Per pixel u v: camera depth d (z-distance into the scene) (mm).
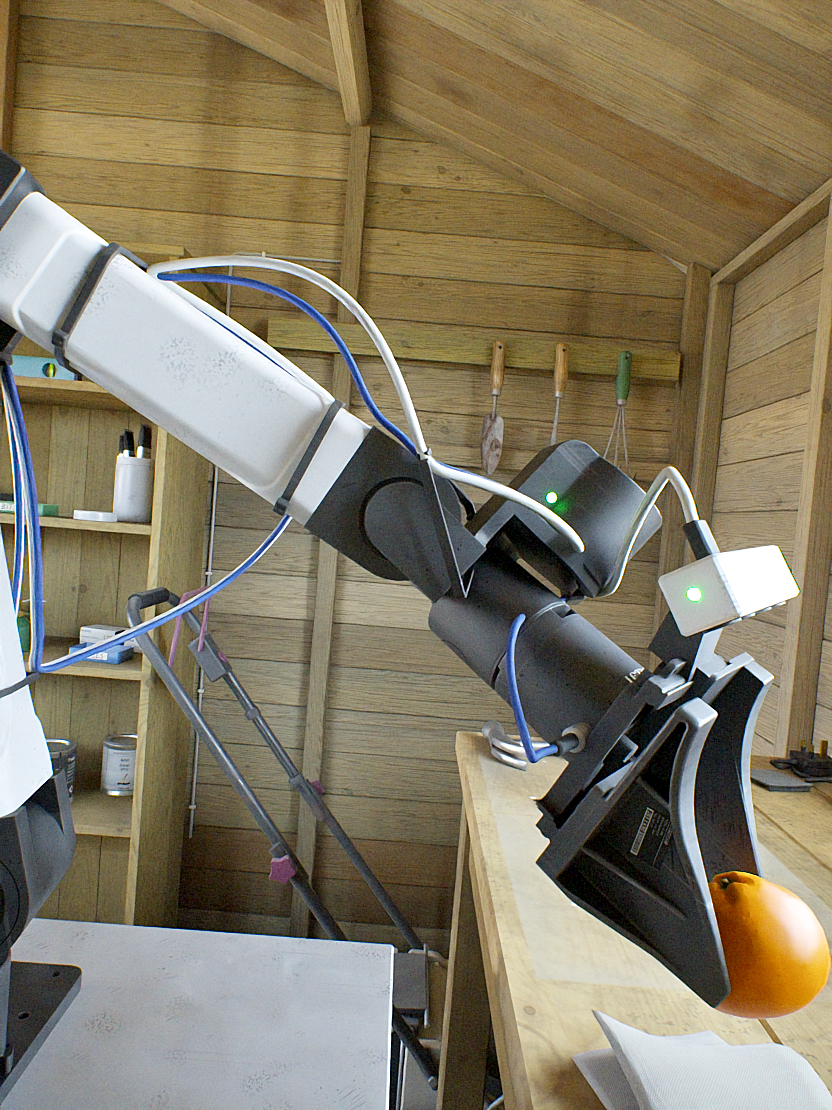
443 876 2010
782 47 1150
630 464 1919
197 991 485
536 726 368
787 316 1569
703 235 1761
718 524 1837
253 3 1721
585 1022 471
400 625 1982
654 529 395
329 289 369
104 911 1953
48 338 349
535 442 1962
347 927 2017
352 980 510
